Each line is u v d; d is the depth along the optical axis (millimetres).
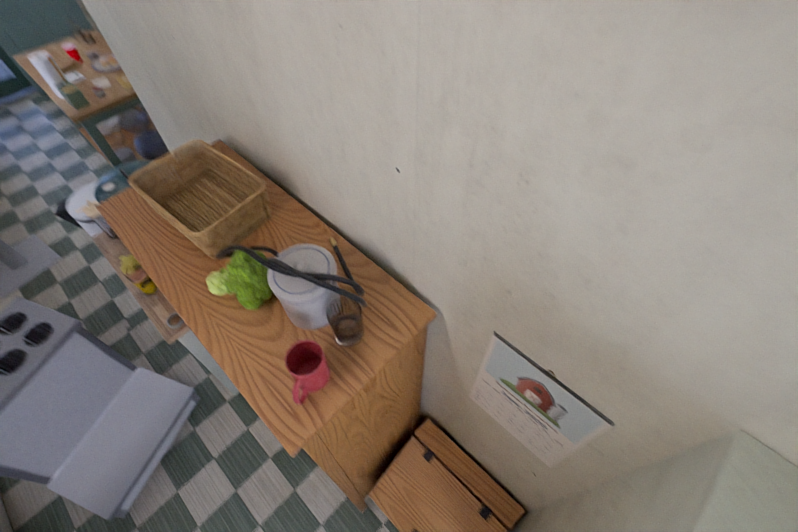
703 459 593
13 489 2255
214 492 2211
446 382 1323
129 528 2124
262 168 1372
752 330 465
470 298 887
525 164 559
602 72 415
